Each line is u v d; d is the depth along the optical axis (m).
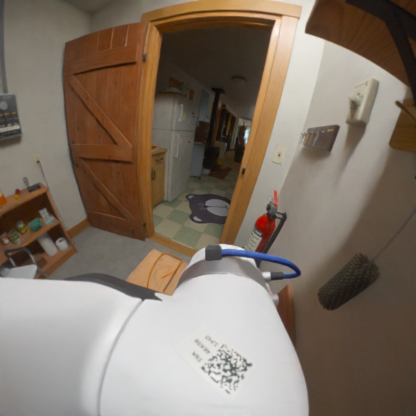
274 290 0.480
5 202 0.459
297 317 0.277
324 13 0.057
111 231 1.514
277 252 0.604
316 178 0.419
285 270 0.460
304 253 0.375
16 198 0.520
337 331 0.149
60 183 1.013
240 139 9.303
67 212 1.174
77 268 1.033
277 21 0.363
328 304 0.163
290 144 0.720
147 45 0.588
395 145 0.111
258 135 0.743
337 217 0.268
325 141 0.357
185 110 1.709
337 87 0.298
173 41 1.100
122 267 1.214
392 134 0.114
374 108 0.157
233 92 3.195
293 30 0.362
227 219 1.125
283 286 0.426
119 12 0.428
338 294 0.152
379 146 0.155
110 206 1.304
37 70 0.384
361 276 0.128
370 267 0.115
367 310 0.116
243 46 1.075
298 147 0.679
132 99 0.766
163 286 0.379
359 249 0.177
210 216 2.230
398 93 0.091
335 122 0.322
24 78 0.333
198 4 0.375
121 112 0.814
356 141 0.225
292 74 0.514
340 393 0.074
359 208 0.201
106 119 0.820
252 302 0.060
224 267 0.086
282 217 0.681
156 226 1.817
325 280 0.242
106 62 0.572
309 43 0.382
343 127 0.279
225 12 0.396
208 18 0.445
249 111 5.517
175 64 1.818
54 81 0.555
